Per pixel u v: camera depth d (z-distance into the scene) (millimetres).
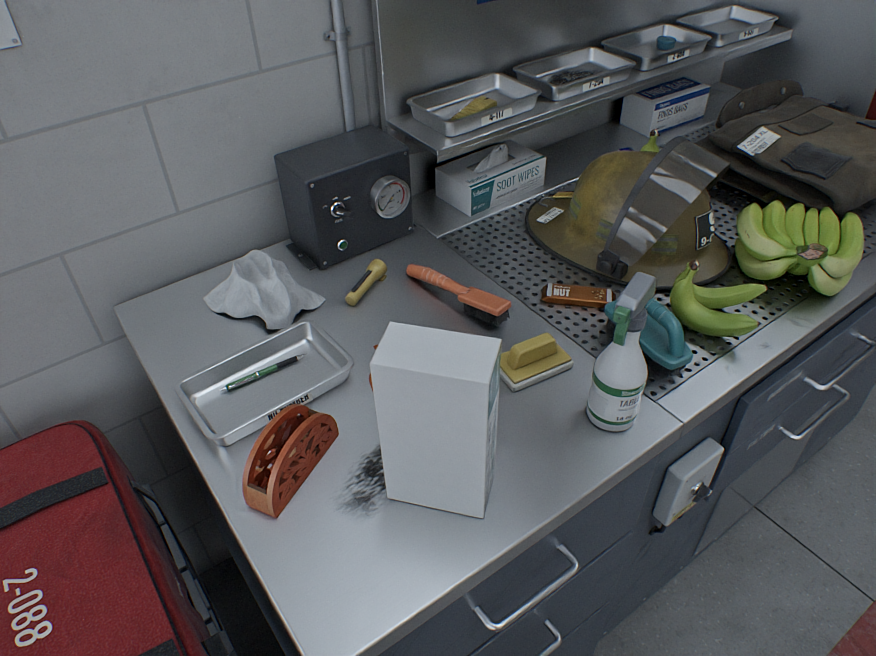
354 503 830
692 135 1596
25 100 925
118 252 1129
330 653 689
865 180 1212
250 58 1087
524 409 941
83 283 1121
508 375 967
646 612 1615
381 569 761
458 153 1185
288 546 786
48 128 962
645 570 1361
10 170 961
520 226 1305
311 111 1206
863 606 1603
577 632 1230
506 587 874
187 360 1037
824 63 1599
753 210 1175
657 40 1507
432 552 776
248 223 1253
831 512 1809
